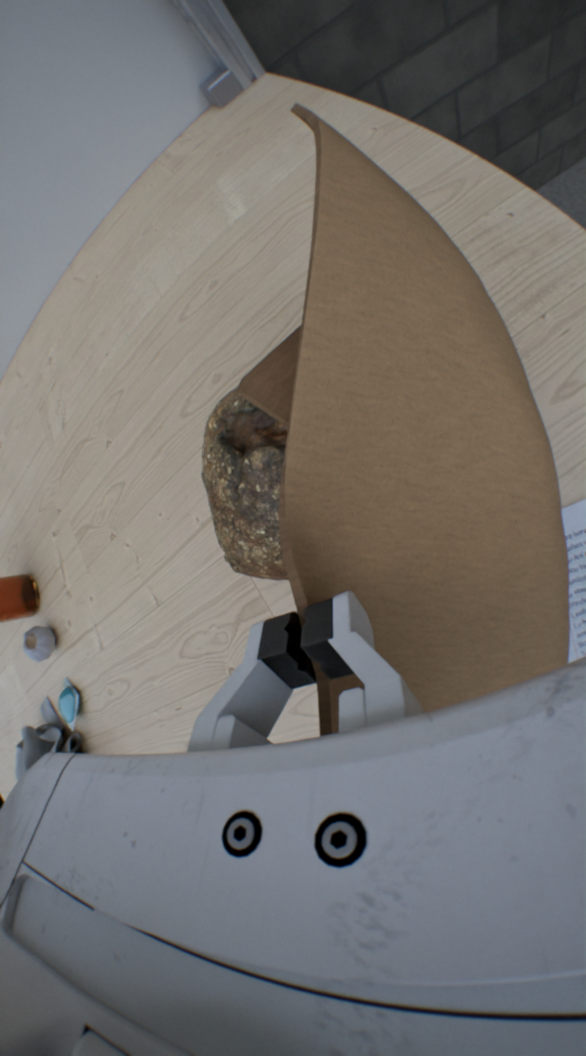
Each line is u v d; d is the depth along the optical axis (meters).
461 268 0.106
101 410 0.378
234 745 0.075
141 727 0.365
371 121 0.222
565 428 0.185
